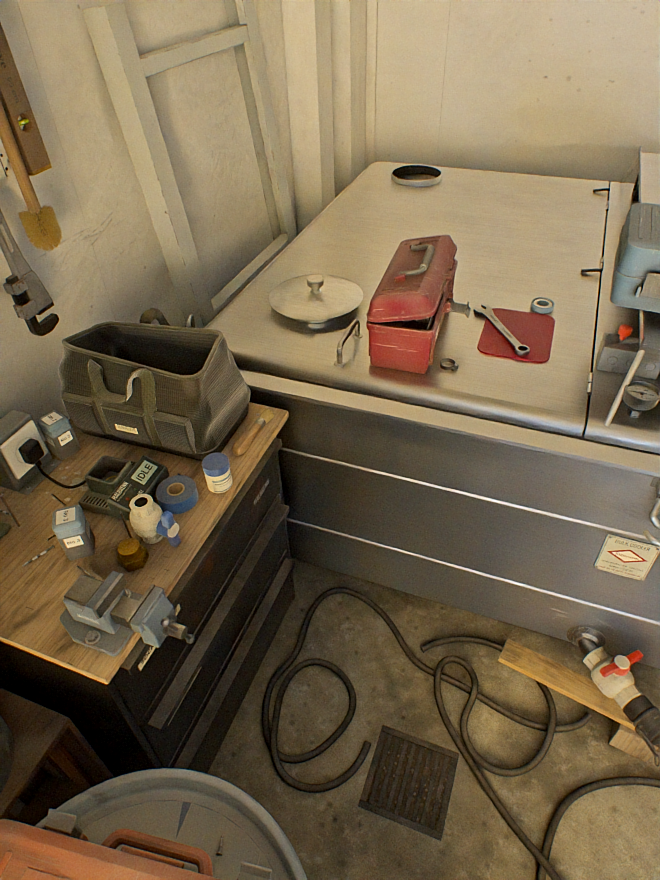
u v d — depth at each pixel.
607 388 1.205
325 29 2.171
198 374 1.101
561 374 1.246
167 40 1.582
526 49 2.396
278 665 1.653
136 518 0.999
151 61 1.438
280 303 1.453
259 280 1.606
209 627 1.224
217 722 1.415
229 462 1.194
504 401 1.184
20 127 1.226
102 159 1.458
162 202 1.547
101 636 0.899
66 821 0.783
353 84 2.541
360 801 1.395
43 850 0.730
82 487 1.153
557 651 1.661
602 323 1.392
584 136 2.515
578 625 1.472
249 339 1.384
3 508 1.117
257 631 1.462
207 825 0.874
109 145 1.469
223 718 1.448
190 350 1.266
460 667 1.634
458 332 1.381
